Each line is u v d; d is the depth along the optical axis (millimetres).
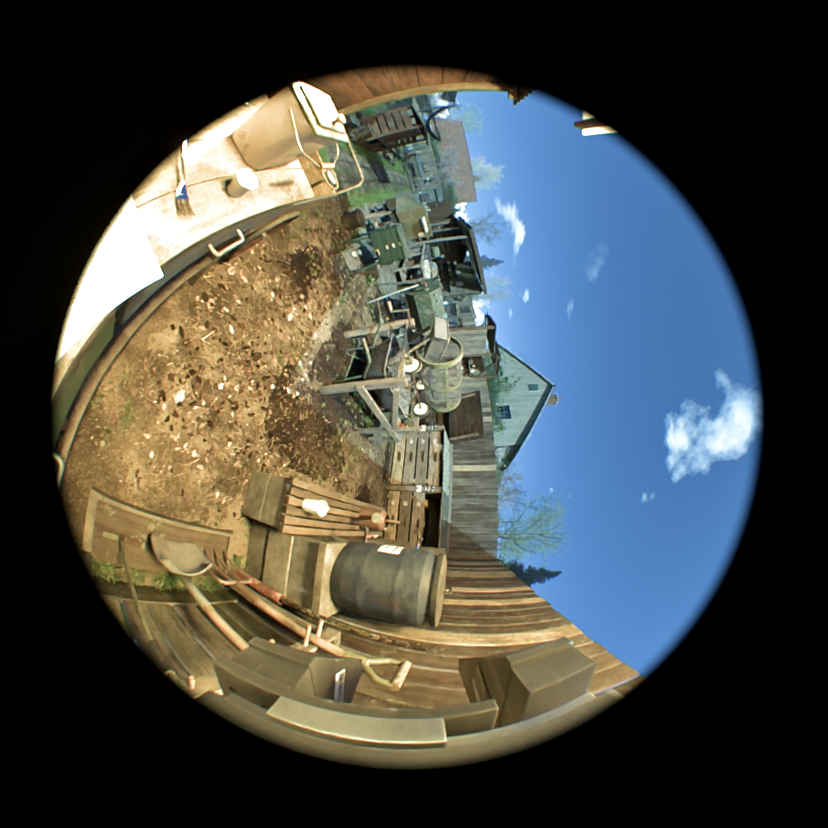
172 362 575
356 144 1707
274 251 1082
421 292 2613
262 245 958
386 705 225
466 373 5291
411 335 1833
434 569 757
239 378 981
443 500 2862
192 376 688
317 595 678
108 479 244
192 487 654
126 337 251
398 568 760
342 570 774
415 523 2801
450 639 654
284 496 905
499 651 498
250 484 996
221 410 869
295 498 920
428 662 469
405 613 628
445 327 1572
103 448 243
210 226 174
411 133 1656
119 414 328
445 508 3016
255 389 1104
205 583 539
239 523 884
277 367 1288
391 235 1938
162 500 484
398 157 4786
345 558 829
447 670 412
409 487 3083
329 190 823
